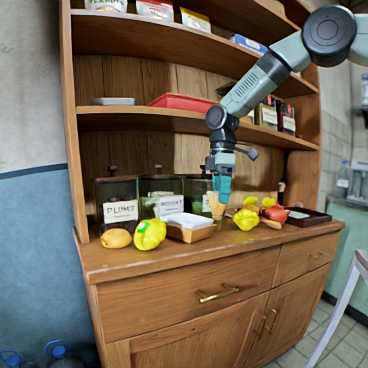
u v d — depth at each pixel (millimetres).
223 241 479
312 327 1088
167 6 393
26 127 563
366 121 847
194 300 501
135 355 528
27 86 507
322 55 184
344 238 1056
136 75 570
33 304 800
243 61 486
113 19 329
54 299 819
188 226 457
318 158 684
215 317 555
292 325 812
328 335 465
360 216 901
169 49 479
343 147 1030
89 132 614
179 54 507
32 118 557
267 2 359
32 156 606
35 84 512
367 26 107
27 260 730
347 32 131
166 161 723
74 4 398
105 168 675
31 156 605
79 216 500
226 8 409
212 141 480
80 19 317
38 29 424
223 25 514
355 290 998
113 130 632
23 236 694
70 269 792
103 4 343
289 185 893
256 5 357
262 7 358
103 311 434
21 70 477
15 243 694
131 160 688
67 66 352
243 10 399
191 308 509
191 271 463
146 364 557
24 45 439
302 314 814
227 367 727
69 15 292
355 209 929
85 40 415
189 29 368
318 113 594
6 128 544
